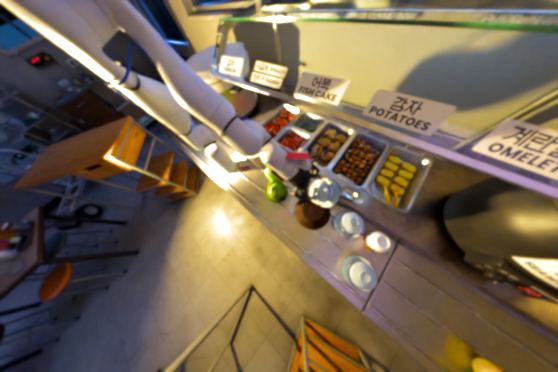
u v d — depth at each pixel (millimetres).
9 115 1711
